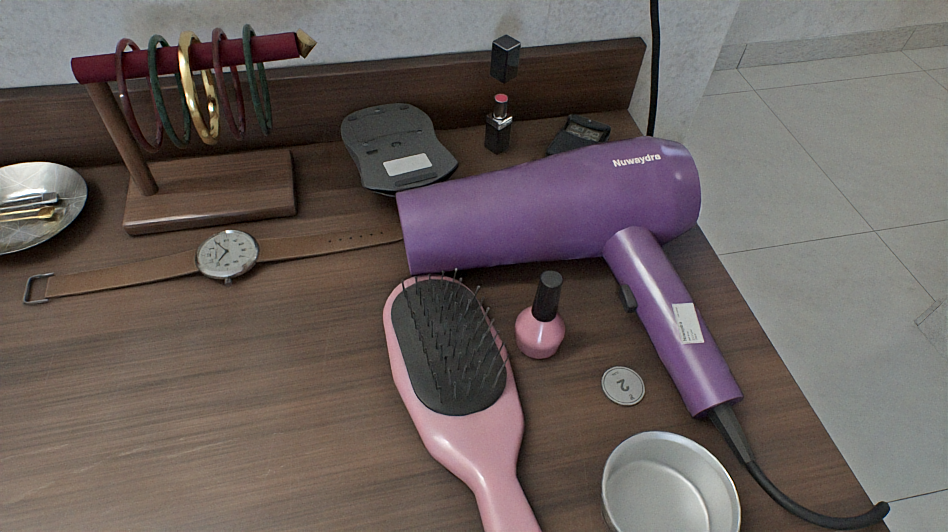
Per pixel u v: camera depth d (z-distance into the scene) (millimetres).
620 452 311
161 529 303
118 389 348
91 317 377
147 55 354
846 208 1628
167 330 374
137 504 310
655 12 426
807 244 1541
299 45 366
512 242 377
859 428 1235
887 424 1243
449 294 374
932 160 1765
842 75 2016
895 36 2065
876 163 1747
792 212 1610
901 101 1938
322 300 392
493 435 322
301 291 396
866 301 1437
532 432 343
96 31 402
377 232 427
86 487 314
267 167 449
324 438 335
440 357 340
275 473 322
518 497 303
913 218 1615
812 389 1285
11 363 356
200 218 418
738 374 372
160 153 463
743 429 350
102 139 444
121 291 390
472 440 319
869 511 310
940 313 1338
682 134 593
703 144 1769
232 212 421
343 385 356
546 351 362
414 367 340
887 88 1979
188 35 360
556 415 350
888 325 1397
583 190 372
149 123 442
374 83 457
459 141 496
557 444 339
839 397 1276
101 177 452
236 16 414
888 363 1333
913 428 1241
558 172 378
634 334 387
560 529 311
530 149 494
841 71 2030
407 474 325
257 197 430
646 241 375
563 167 380
